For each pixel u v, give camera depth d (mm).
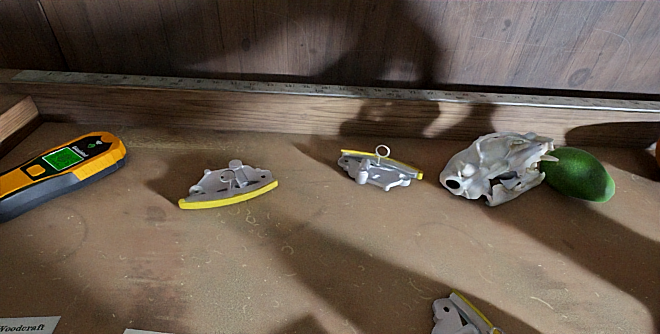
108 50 524
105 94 487
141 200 406
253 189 418
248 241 369
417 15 495
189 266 342
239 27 504
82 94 487
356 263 355
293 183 442
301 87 505
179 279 331
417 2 484
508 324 314
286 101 494
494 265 363
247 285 330
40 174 389
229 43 518
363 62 537
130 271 334
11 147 460
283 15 494
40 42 517
